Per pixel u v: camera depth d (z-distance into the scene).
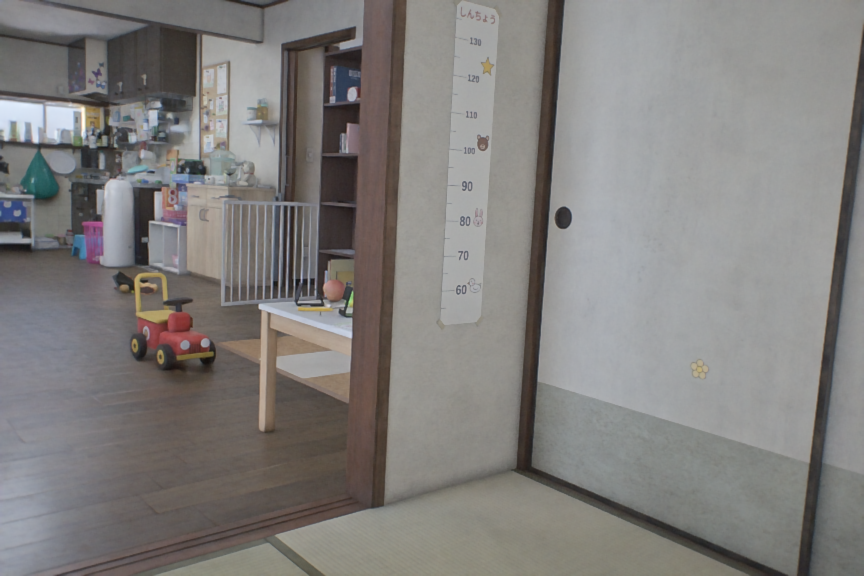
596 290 2.204
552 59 2.276
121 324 4.533
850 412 1.714
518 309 2.370
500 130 2.220
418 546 1.883
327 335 2.358
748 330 1.854
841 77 1.668
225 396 3.124
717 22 1.883
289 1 6.209
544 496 2.239
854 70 1.647
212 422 2.779
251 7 6.488
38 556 1.754
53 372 3.367
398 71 1.952
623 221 2.121
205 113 7.468
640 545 1.954
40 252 8.351
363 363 2.088
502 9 2.162
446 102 2.077
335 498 2.145
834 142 1.684
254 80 6.742
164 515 1.995
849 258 1.701
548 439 2.373
